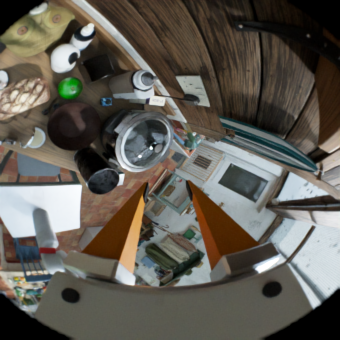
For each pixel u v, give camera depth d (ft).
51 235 0.982
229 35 0.376
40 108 0.750
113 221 0.241
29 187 1.015
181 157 9.347
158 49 0.763
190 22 0.375
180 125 2.491
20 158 1.986
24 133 0.687
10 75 0.304
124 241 0.183
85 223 5.519
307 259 1.247
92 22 0.404
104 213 6.327
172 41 0.617
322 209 1.222
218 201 7.376
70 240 5.059
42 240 0.818
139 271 7.357
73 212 1.734
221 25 0.320
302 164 0.851
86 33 0.395
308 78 0.304
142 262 7.644
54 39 0.312
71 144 1.148
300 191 3.110
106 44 0.756
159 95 1.531
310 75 0.275
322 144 0.216
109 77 1.092
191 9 0.255
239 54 0.494
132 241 0.216
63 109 0.895
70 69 0.713
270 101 0.724
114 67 1.044
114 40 0.703
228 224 0.211
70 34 0.437
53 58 0.418
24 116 0.653
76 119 1.111
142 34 0.602
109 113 1.378
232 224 0.208
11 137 0.604
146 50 0.819
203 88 1.053
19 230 0.913
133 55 0.950
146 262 7.251
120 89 1.065
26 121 0.693
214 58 0.642
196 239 6.795
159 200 9.023
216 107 1.292
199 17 0.309
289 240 2.917
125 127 1.112
